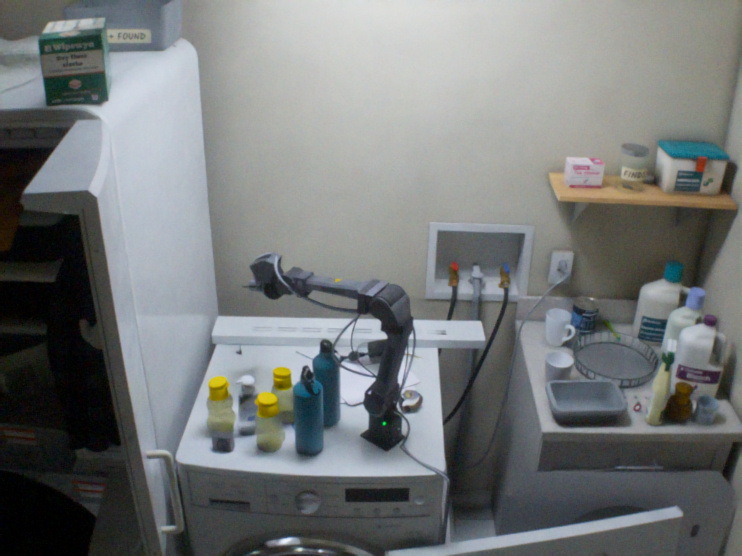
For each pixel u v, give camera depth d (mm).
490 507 3095
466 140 2363
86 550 2647
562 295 2613
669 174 2232
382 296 1772
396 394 1955
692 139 2324
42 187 1088
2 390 2088
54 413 2086
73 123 1469
